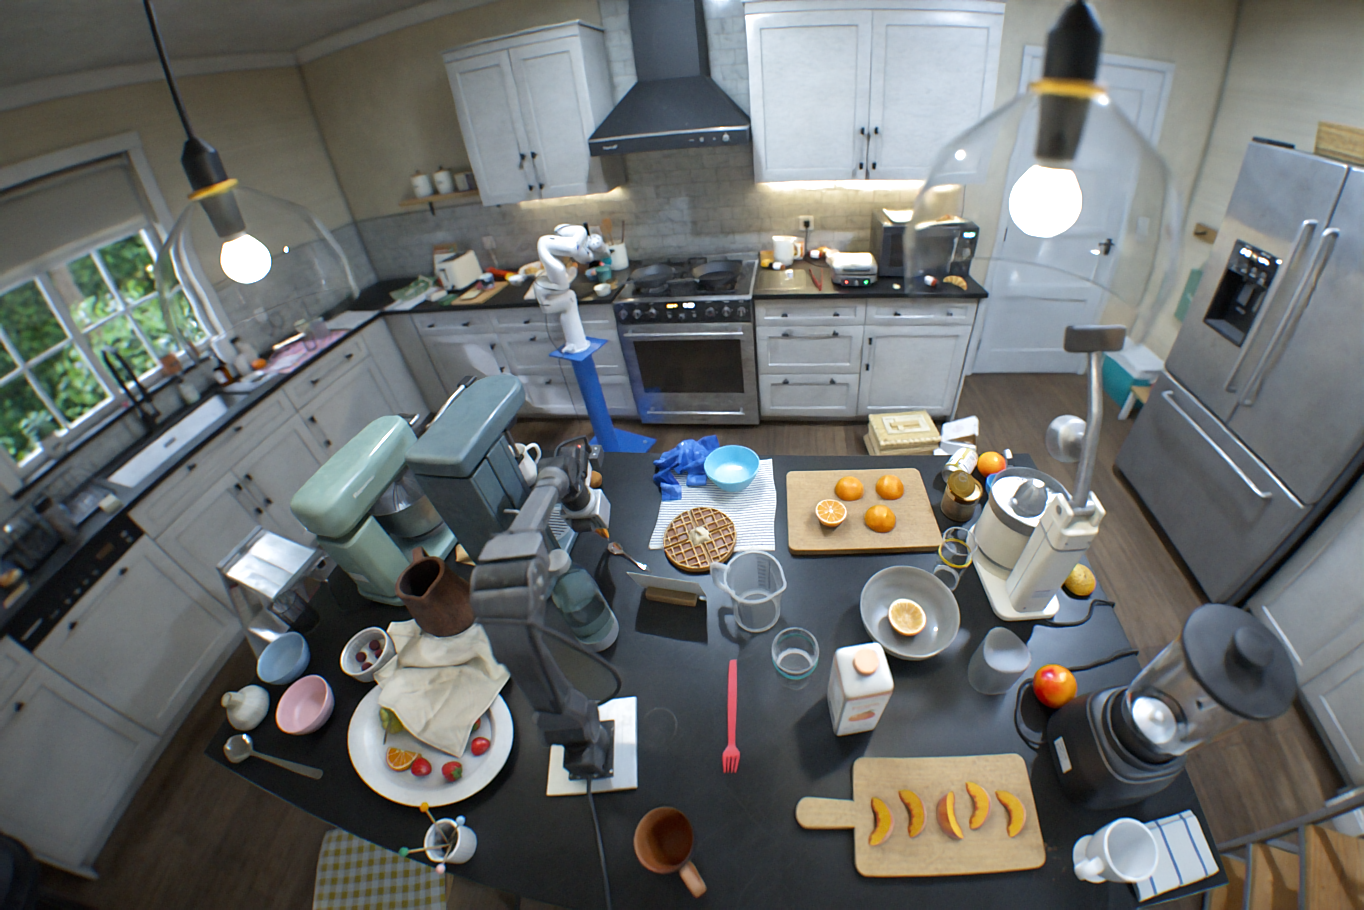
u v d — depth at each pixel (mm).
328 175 2550
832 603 892
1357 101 1192
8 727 534
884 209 2423
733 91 2266
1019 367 3089
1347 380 989
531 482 1210
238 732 606
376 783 571
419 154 2529
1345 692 919
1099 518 657
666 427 2844
